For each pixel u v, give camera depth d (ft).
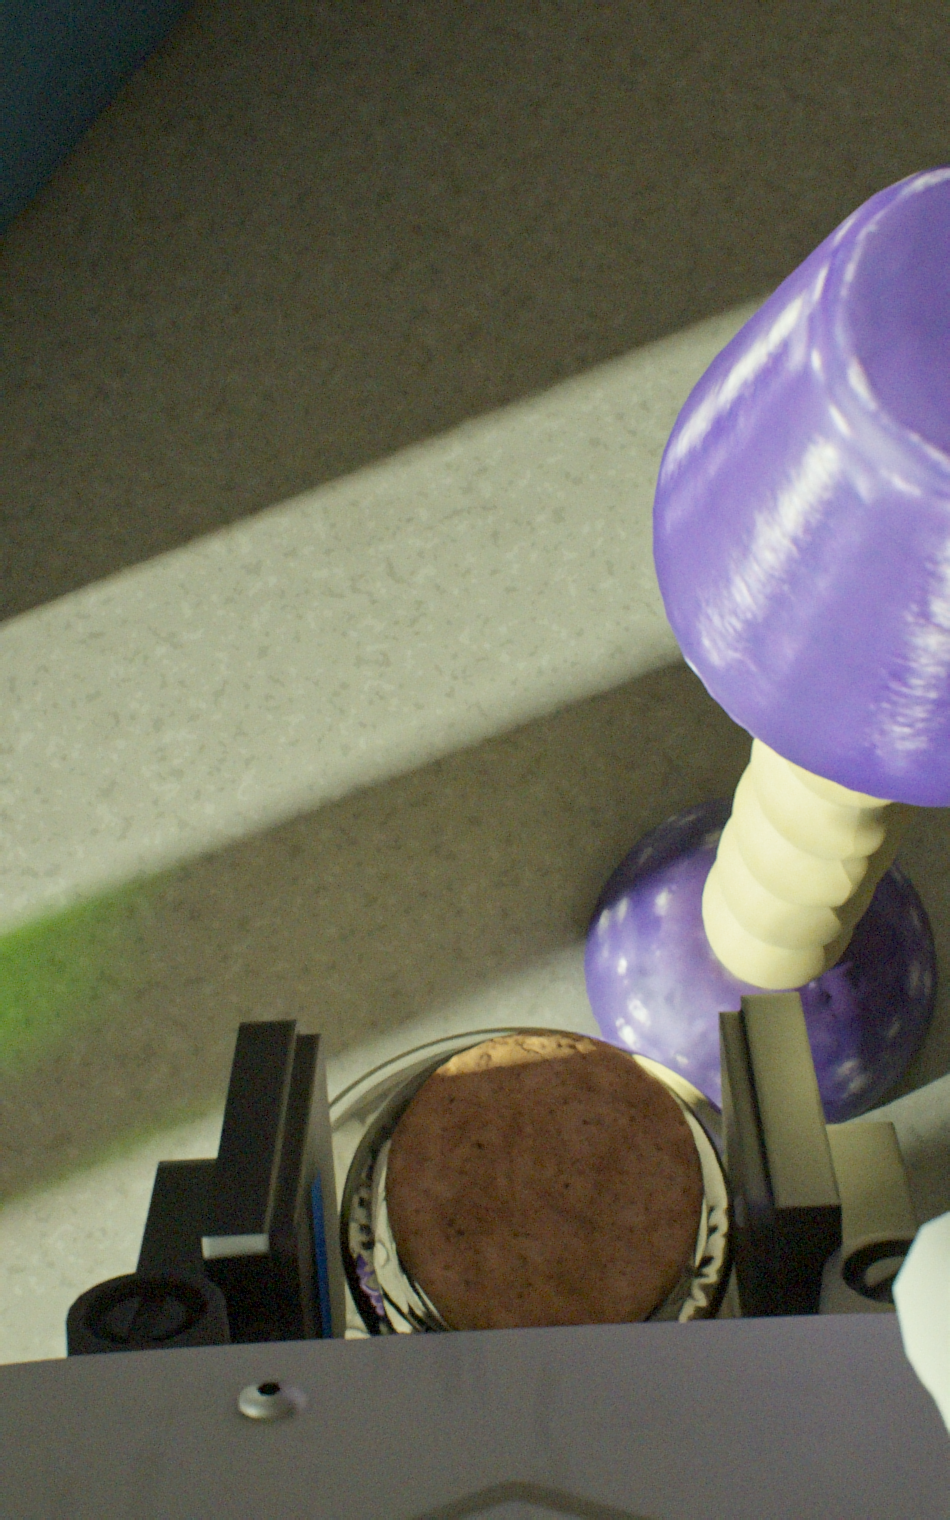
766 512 0.763
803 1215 0.782
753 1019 0.879
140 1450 0.630
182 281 1.344
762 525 0.767
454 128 1.374
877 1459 0.611
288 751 1.269
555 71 1.386
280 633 1.287
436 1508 0.603
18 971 1.234
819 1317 0.660
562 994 1.235
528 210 1.360
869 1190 0.839
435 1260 0.833
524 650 1.287
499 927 1.244
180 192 1.360
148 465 1.313
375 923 1.244
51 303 1.339
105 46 1.309
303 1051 0.887
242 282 1.345
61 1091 1.217
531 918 1.246
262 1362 0.657
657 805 1.264
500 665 1.284
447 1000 1.233
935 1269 0.310
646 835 1.234
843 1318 0.659
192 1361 0.659
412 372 1.331
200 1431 0.634
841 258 0.734
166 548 1.300
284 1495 0.611
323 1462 0.620
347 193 1.362
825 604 0.762
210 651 1.284
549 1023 1.230
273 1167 0.817
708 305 1.345
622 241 1.356
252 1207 0.798
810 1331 0.655
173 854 1.252
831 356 0.725
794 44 1.393
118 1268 1.193
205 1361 0.659
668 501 0.820
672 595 0.822
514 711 1.277
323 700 1.277
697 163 1.370
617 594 1.296
